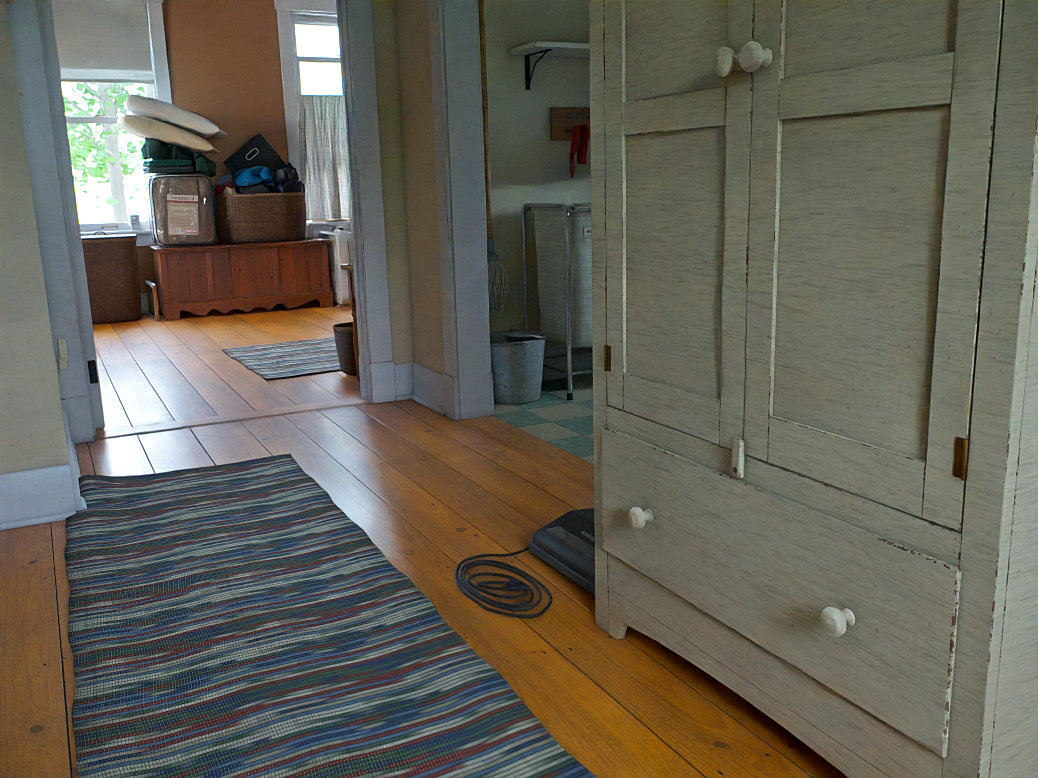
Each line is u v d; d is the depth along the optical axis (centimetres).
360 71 365.6
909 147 111.7
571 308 388.6
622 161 164.1
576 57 409.4
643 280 164.0
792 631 138.4
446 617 198.2
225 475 298.2
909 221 113.0
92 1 643.5
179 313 659.8
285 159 725.0
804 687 139.0
